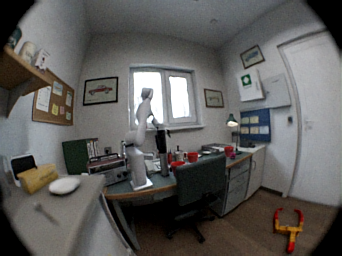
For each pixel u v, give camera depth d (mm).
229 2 520
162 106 1418
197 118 1596
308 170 446
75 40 557
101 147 1037
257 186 1066
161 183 620
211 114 1570
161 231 785
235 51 1294
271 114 990
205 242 576
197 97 1530
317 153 353
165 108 1421
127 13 740
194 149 1452
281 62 648
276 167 910
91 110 994
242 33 1006
